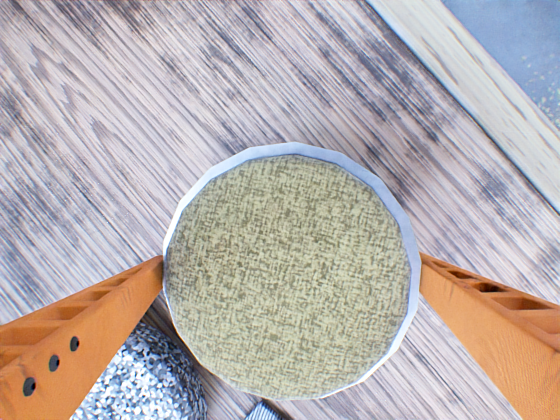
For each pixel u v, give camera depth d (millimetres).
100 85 172
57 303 84
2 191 181
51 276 181
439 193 159
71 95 174
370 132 161
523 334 66
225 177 107
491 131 156
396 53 157
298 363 106
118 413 156
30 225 181
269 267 106
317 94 162
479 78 154
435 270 104
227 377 111
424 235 161
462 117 156
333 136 163
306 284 105
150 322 177
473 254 159
